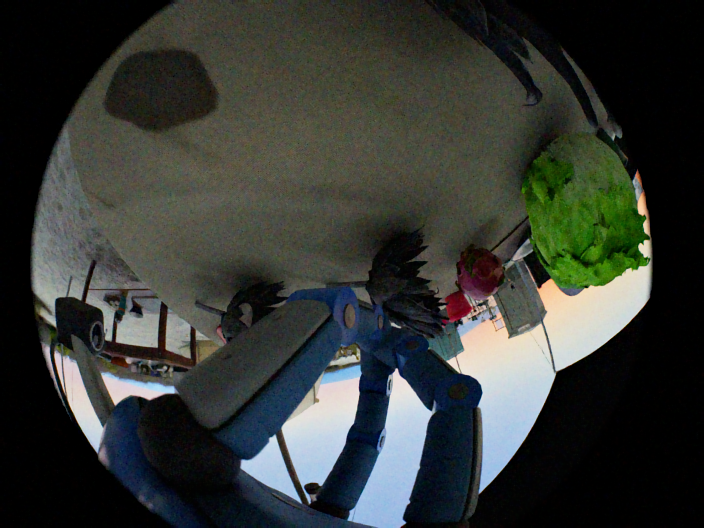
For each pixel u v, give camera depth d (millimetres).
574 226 68
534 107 58
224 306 216
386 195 129
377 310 81
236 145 72
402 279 135
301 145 84
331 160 96
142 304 896
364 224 151
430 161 108
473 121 81
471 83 57
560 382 740
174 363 717
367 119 78
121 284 971
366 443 67
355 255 187
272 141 77
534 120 69
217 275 158
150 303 918
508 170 121
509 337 4000
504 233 241
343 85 61
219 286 175
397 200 136
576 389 427
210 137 63
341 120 77
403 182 121
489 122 80
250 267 161
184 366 830
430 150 100
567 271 87
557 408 512
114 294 697
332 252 173
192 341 1134
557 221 85
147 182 63
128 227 76
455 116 79
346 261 193
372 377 90
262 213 115
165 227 93
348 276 223
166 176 68
